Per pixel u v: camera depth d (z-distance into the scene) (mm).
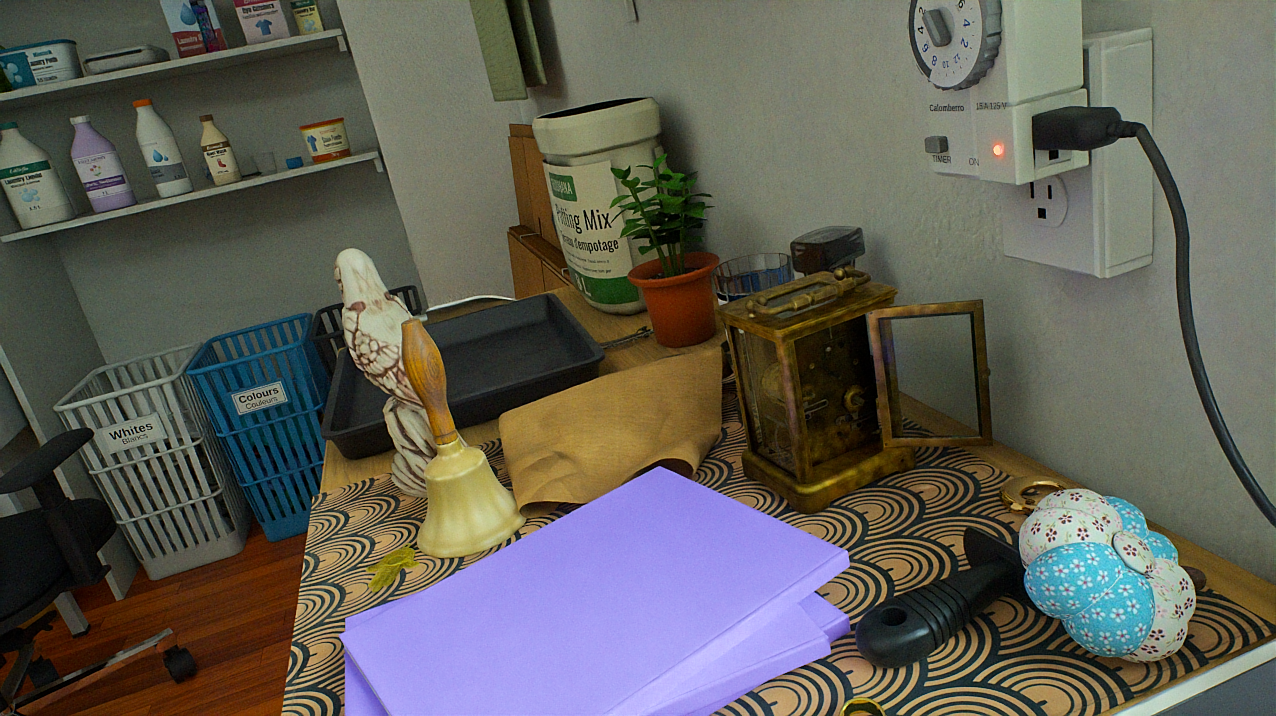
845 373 550
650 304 885
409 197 2068
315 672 489
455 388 903
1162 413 456
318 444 2578
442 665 426
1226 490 431
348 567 596
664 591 447
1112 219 417
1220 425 338
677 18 950
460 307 1115
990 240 550
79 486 2253
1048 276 509
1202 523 452
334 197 2762
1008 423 587
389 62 1976
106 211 2298
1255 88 359
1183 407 442
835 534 513
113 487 2263
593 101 1402
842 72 660
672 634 413
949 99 428
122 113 2525
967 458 564
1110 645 355
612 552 493
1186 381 435
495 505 593
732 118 885
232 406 2288
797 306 514
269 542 2455
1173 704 255
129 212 2301
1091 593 356
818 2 664
